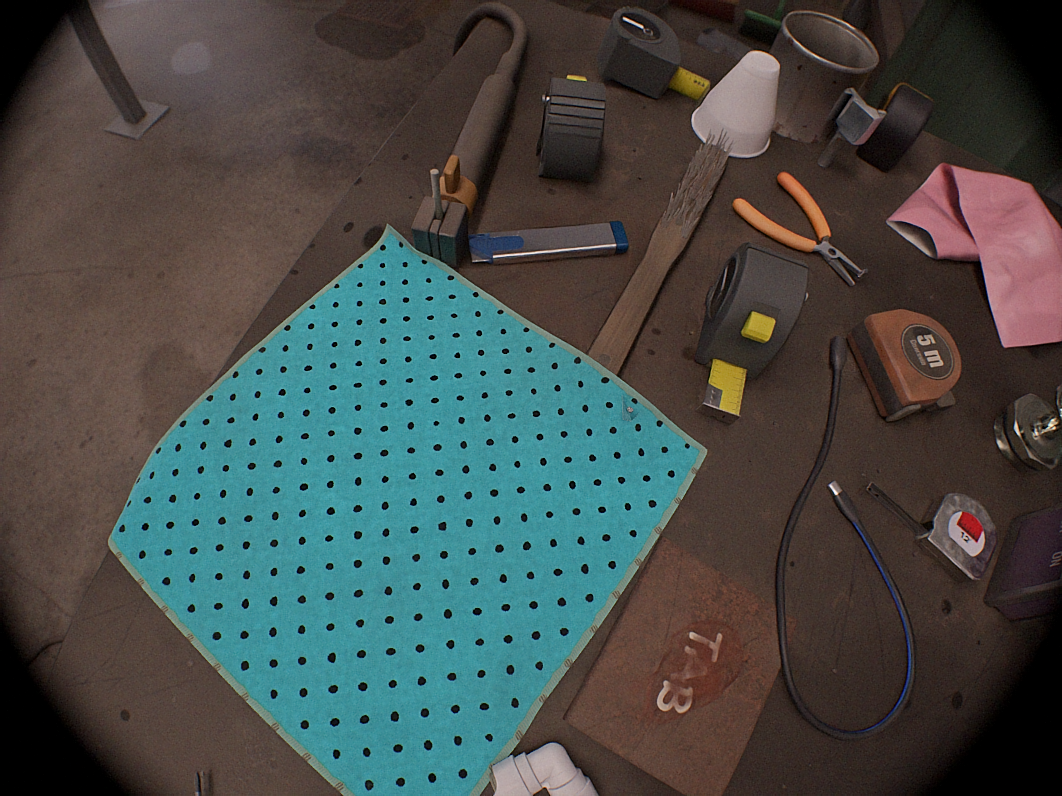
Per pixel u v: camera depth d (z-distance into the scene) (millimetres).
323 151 1608
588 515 322
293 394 343
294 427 333
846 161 493
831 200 465
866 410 370
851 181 480
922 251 448
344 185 1549
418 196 428
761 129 458
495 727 264
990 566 323
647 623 291
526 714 269
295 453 326
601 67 495
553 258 406
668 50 474
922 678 289
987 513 322
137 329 1290
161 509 303
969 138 1121
